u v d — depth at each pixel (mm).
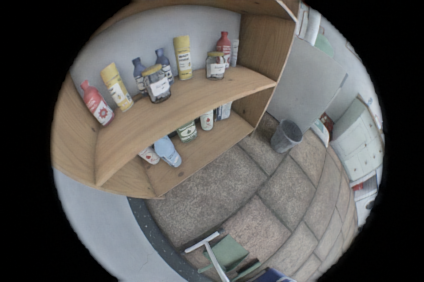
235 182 619
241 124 711
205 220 490
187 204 534
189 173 520
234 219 498
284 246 350
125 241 141
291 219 464
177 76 342
